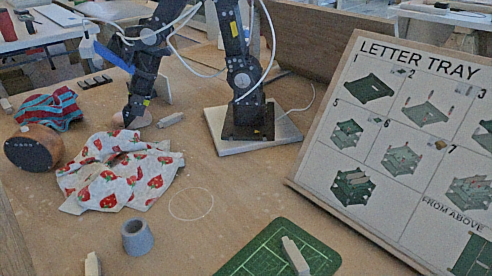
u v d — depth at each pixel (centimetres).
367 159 53.6
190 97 96.4
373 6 575.3
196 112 88.7
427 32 264.8
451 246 44.8
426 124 48.5
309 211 57.6
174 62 121.2
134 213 57.9
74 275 47.9
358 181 54.2
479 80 44.9
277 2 81.8
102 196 58.8
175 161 66.2
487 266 42.0
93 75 112.0
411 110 50.1
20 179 66.3
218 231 54.2
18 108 92.4
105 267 48.9
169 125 82.9
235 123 77.5
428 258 46.4
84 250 51.5
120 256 50.5
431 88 48.7
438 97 47.9
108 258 50.2
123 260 49.9
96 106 92.6
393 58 52.8
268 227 54.3
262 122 76.9
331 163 57.7
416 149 49.0
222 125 79.5
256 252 50.3
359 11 544.9
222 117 82.8
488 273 41.9
